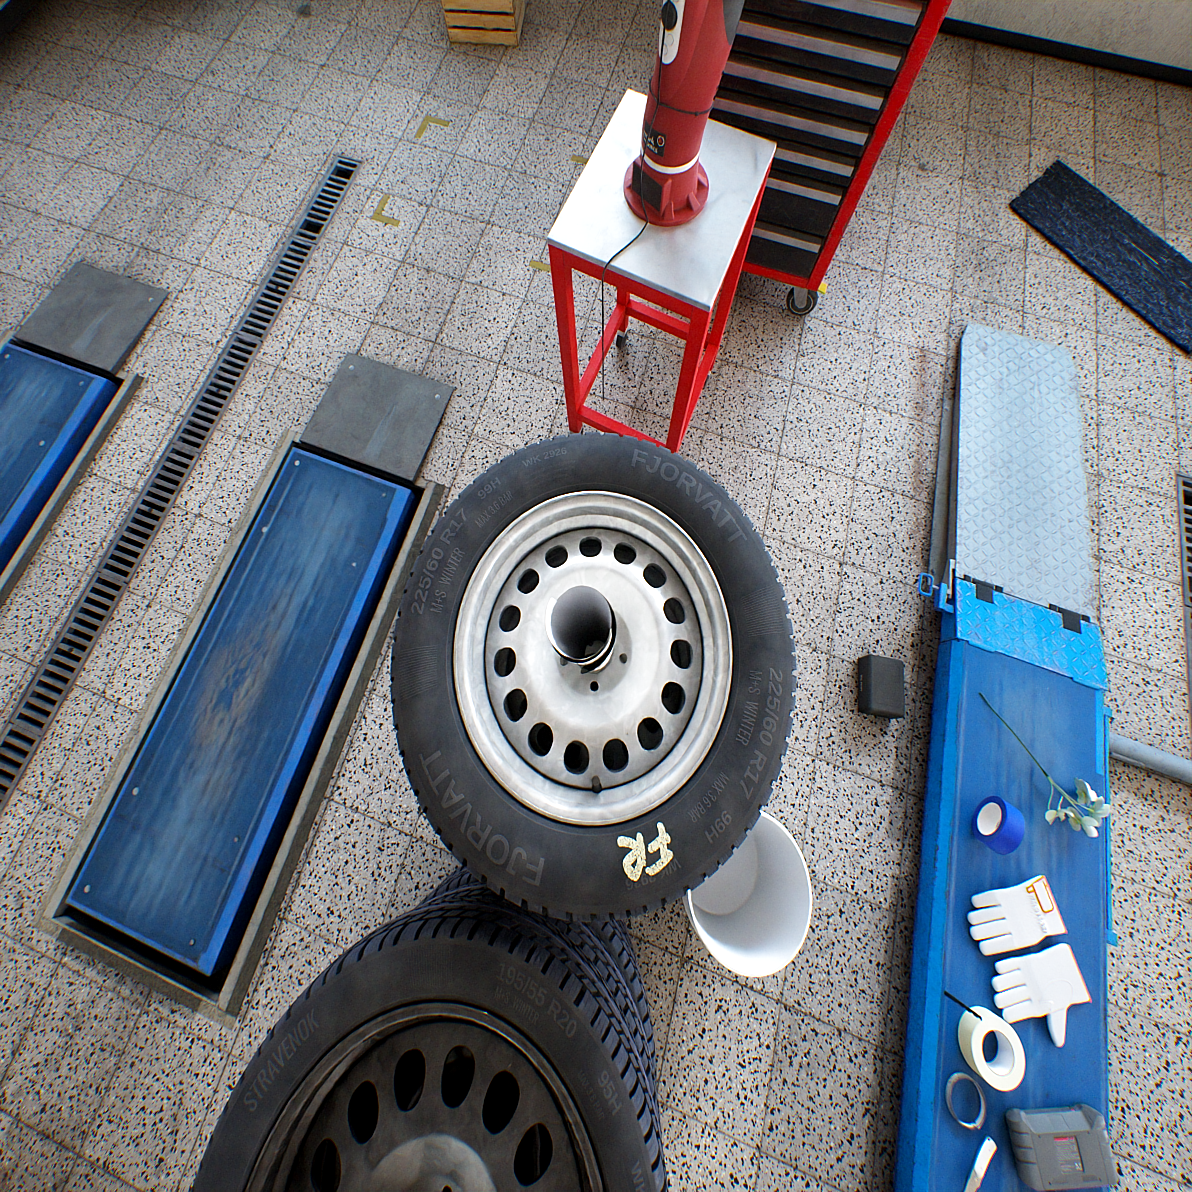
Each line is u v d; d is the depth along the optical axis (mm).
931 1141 1169
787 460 1828
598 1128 675
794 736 1555
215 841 1462
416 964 729
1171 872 1439
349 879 1456
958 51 2456
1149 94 2356
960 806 1371
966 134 2293
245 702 1574
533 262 2104
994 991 1251
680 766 727
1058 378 1872
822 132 1385
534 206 2194
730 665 757
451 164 2272
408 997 721
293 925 1424
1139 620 1647
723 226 1104
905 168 2236
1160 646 1623
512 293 2059
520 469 844
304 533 1735
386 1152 686
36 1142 1291
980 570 1601
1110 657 1614
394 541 1756
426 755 716
